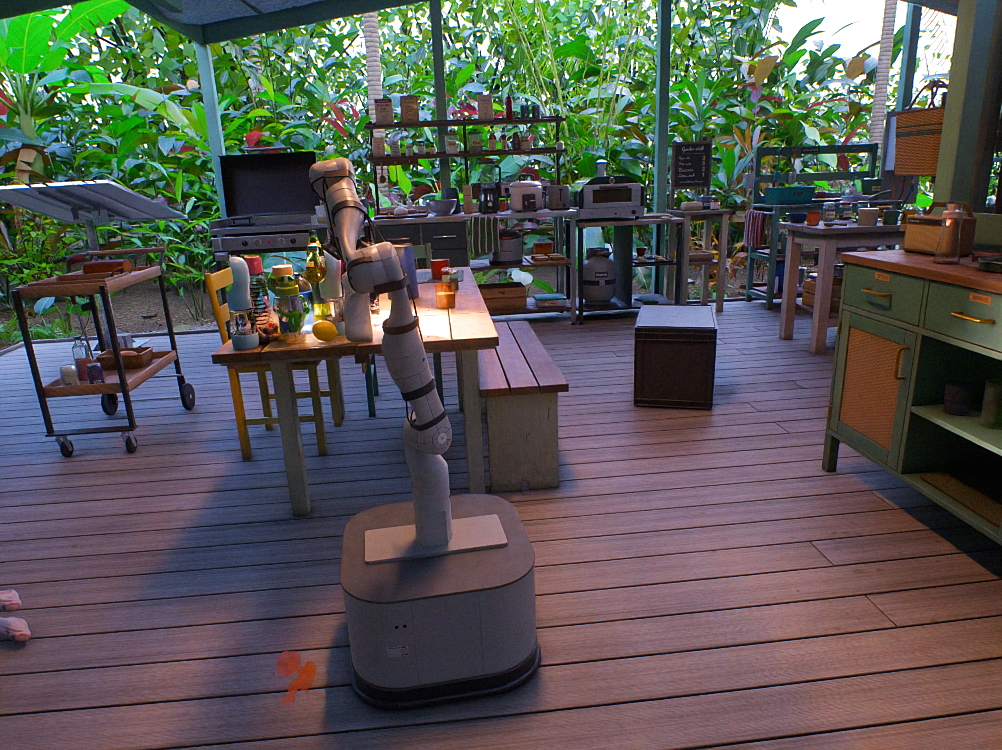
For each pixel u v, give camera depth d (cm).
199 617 188.2
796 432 300.3
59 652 175.5
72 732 148.7
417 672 150.2
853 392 239.8
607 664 163.6
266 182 532.3
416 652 148.4
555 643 171.9
